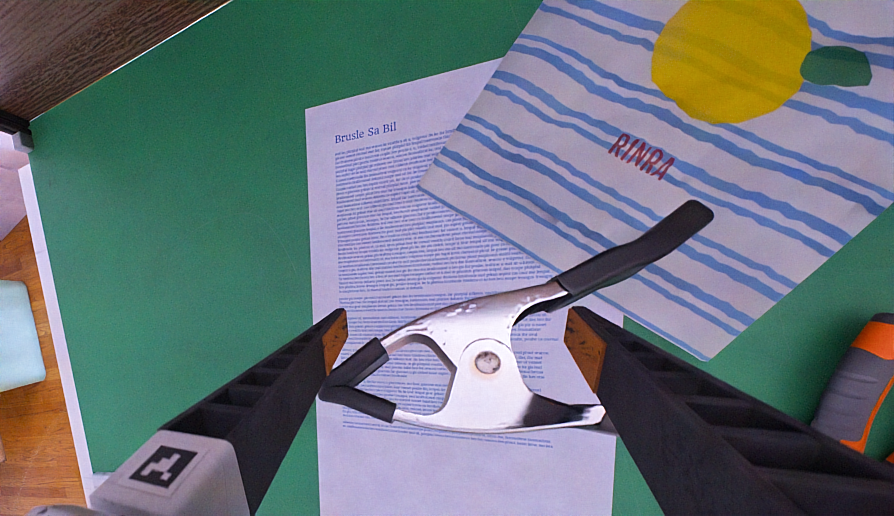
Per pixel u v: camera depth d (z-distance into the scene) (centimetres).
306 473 40.1
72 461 185.4
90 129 46.2
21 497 207.2
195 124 40.2
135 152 43.9
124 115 43.8
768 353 24.9
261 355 40.5
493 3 28.5
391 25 31.5
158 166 42.8
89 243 48.7
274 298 39.0
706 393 8.5
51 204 50.6
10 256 184.9
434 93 30.8
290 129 36.1
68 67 42.0
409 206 32.6
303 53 34.7
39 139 50.0
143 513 7.0
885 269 22.5
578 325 13.0
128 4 35.4
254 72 36.8
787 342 24.5
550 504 31.1
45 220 51.5
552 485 30.9
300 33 34.6
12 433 203.0
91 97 45.5
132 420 49.6
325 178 35.3
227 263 40.8
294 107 35.7
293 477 40.8
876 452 23.5
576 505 30.4
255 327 40.3
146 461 8.2
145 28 38.5
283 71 35.6
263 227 38.5
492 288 30.9
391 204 33.2
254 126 37.5
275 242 38.2
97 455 53.3
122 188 45.3
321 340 14.5
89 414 52.8
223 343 42.3
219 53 38.1
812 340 24.0
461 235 31.3
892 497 5.3
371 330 35.3
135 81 42.6
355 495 38.1
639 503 28.7
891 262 22.4
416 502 35.7
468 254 31.3
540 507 31.5
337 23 33.2
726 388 8.0
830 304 23.5
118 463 51.7
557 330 29.4
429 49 30.6
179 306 44.1
